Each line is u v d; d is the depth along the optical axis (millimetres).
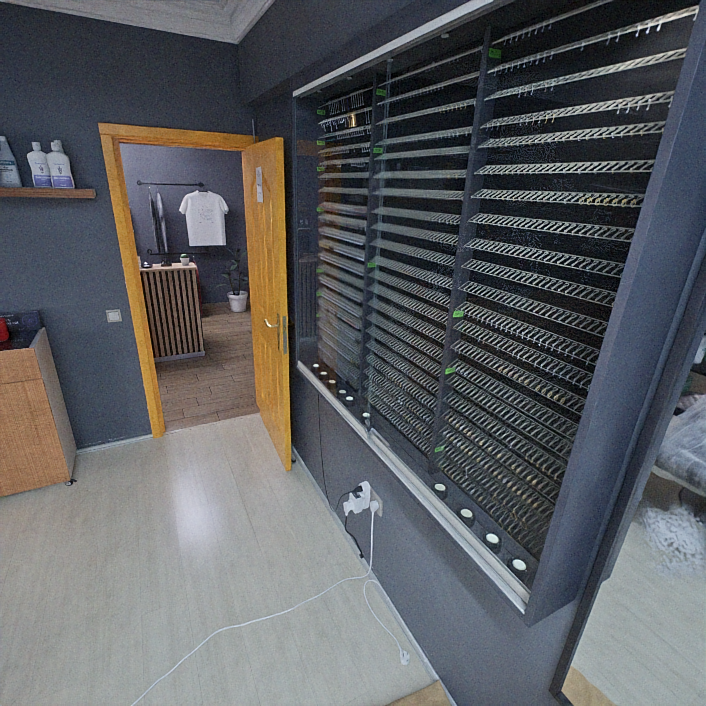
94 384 2762
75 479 2626
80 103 2227
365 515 2008
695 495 710
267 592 1945
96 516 2346
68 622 1784
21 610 1826
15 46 2041
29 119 2157
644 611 820
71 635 1733
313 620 1828
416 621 1699
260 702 1532
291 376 2775
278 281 2294
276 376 2660
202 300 6161
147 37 2256
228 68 2476
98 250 2503
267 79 2085
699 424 690
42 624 1772
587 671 963
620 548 846
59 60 2130
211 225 5675
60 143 2209
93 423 2848
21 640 1708
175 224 5636
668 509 753
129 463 2792
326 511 2441
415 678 1625
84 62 2176
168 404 3542
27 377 2228
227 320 5745
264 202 2400
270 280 2477
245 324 5605
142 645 1706
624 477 829
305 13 1597
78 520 2314
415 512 1580
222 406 3541
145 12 2187
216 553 2140
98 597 1894
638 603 829
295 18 1684
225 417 3377
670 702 800
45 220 2336
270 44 1978
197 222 5576
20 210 2271
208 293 6164
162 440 3050
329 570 2068
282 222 2156
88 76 2203
